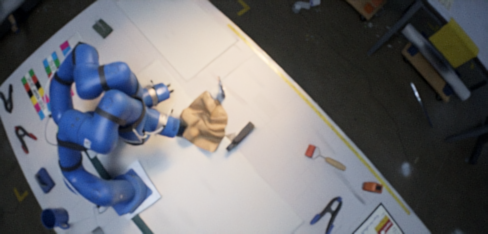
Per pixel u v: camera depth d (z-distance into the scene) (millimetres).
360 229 866
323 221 876
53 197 845
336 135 979
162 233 839
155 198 864
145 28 1087
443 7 1255
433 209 1694
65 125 527
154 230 840
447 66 1823
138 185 805
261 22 2127
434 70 1946
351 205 897
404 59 2072
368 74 2030
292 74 1992
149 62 1038
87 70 588
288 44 2073
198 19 1110
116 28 1084
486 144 1886
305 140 968
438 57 1845
